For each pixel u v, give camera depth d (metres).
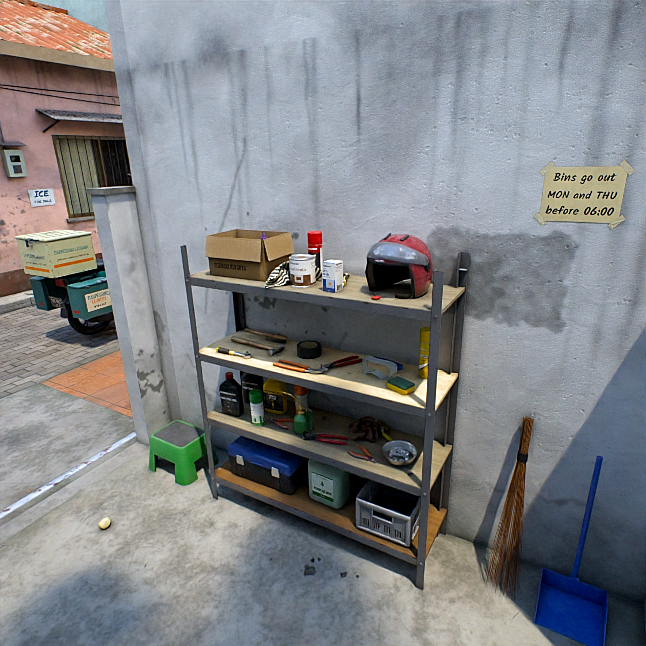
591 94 1.451
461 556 2.129
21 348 4.678
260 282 1.973
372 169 1.884
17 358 4.438
